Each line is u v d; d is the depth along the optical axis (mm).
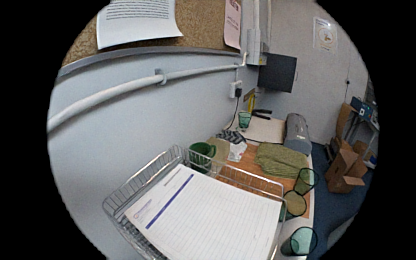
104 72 177
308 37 1333
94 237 173
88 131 179
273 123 816
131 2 136
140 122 293
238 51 670
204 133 612
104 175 225
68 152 141
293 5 1132
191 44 344
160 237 189
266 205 256
